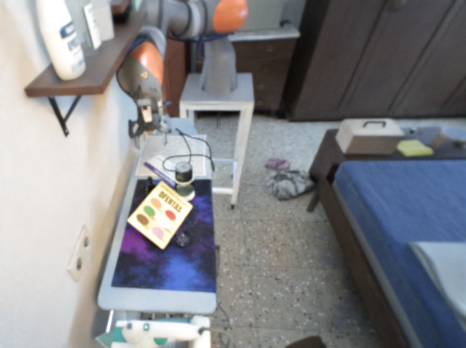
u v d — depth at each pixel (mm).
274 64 2456
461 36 2074
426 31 2068
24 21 491
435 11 1969
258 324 1450
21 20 482
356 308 1468
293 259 1705
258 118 2931
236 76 1459
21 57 484
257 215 1980
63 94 487
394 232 1188
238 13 1159
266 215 1973
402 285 1091
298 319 1452
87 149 777
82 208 748
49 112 577
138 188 1005
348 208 1491
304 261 1690
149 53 814
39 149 542
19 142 481
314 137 2603
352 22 2062
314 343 1357
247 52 2397
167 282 730
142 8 1017
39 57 538
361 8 1992
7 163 451
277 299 1536
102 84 477
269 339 1395
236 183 1819
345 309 1468
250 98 1388
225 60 1340
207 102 1405
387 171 1464
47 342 580
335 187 1634
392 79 2358
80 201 735
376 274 1252
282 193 2031
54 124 597
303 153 2445
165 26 1065
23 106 491
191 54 2859
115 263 786
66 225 658
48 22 430
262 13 2308
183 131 1259
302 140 2585
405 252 1117
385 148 1651
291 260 1702
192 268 754
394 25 2055
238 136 1937
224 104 1397
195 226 857
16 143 473
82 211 748
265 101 2737
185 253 789
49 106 576
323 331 1401
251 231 1884
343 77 2379
